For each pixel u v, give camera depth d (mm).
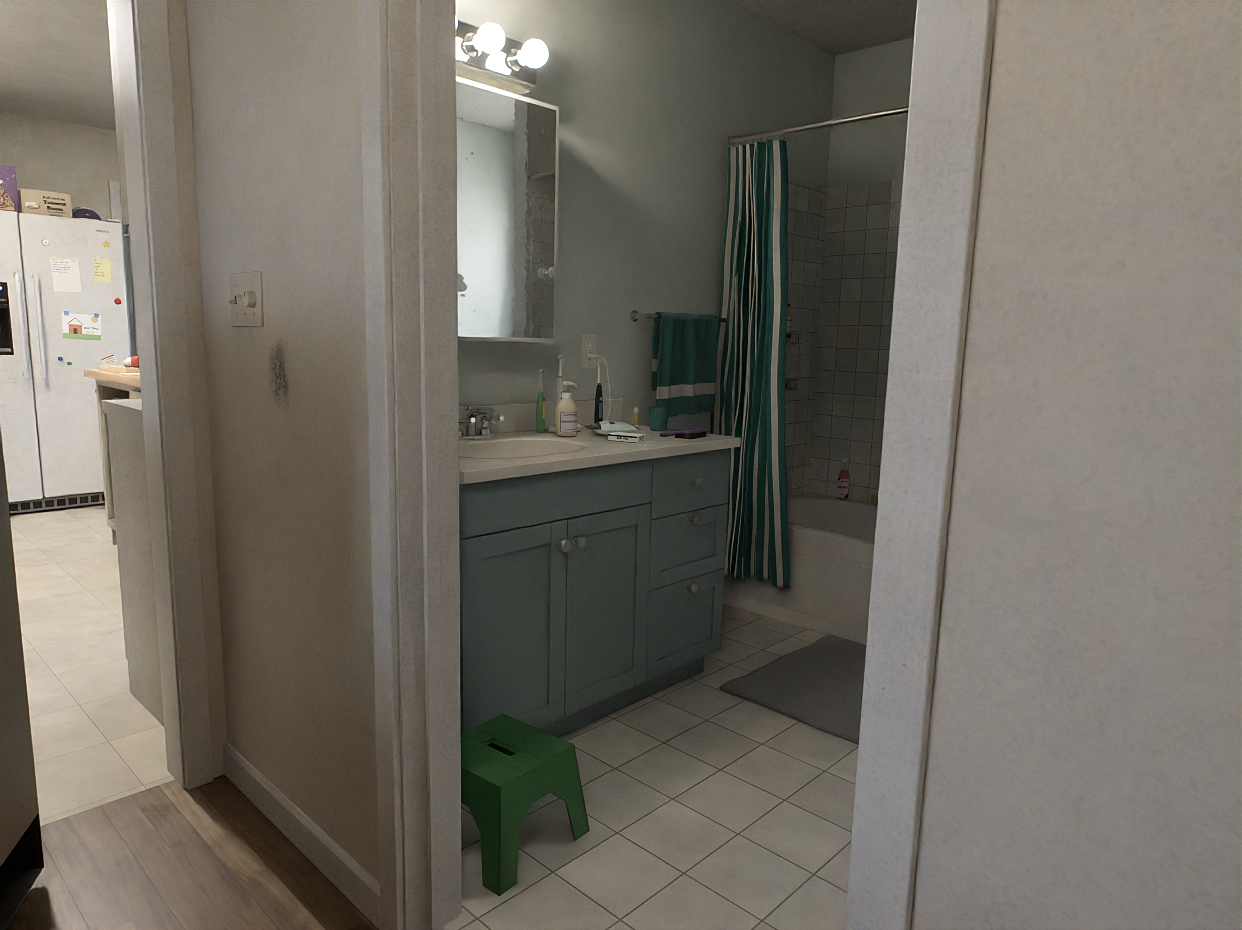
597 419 2671
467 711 1963
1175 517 601
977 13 647
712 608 2672
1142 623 623
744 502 3325
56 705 2425
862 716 780
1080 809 667
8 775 1516
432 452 1393
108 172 5517
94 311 4896
